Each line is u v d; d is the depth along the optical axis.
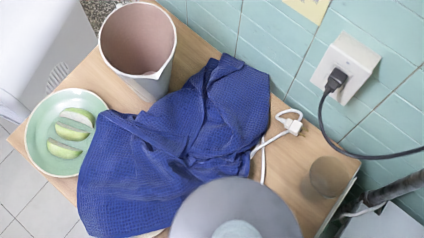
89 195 0.785
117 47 0.767
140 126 0.807
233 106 0.839
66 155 0.814
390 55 0.602
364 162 0.904
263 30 0.790
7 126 1.752
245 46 0.888
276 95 0.960
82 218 0.799
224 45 0.960
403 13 0.530
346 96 0.691
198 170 0.806
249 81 0.879
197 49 0.913
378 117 0.739
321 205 0.802
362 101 0.736
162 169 0.771
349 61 0.616
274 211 0.439
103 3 1.949
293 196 0.807
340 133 0.881
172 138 0.816
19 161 1.704
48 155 0.826
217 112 0.835
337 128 0.874
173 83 0.887
